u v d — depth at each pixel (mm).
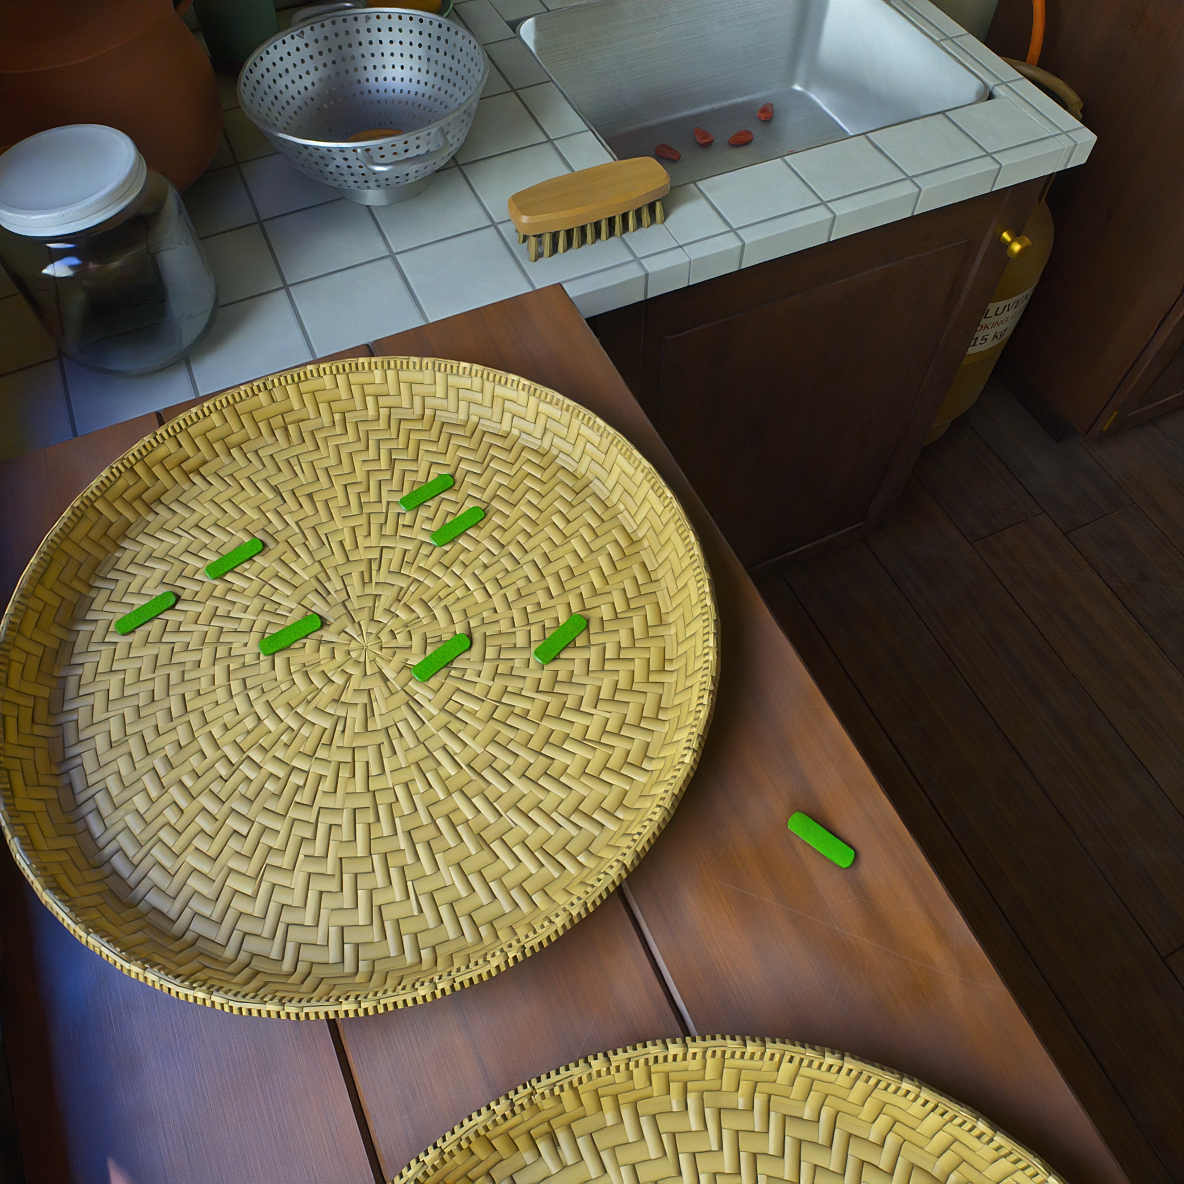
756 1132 427
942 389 1275
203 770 518
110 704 539
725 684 553
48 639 550
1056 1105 437
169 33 769
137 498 602
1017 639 1560
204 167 849
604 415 661
